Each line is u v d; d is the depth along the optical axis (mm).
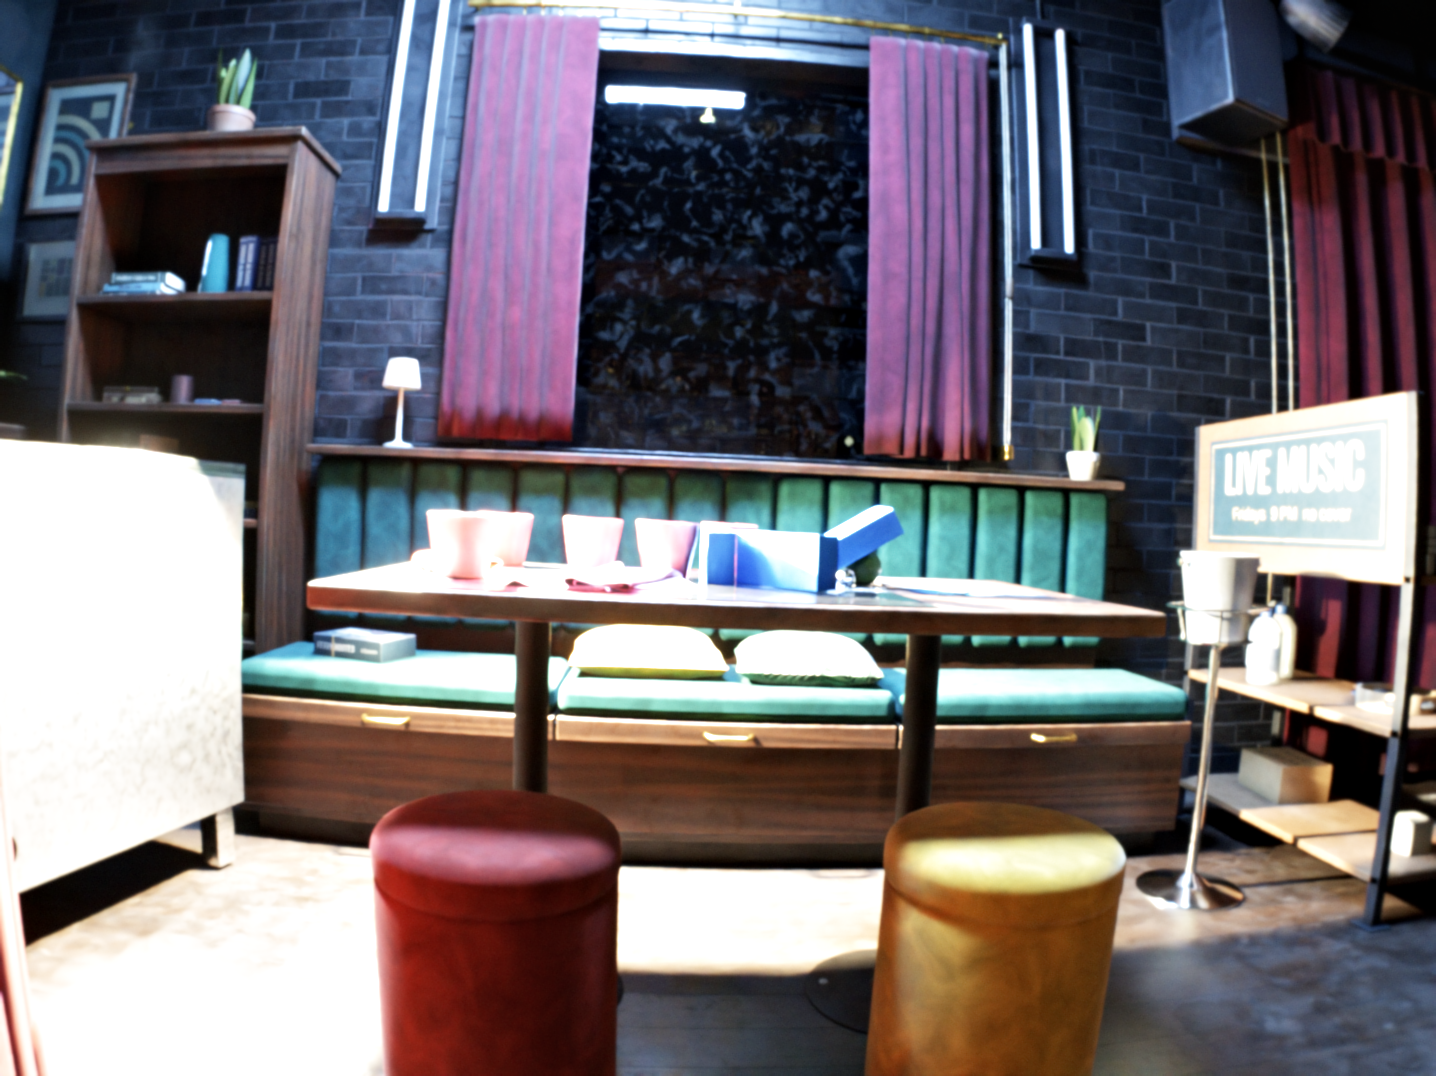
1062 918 990
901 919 1093
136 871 1748
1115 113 2781
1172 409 2791
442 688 2047
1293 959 1541
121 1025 1172
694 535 1555
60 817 1377
